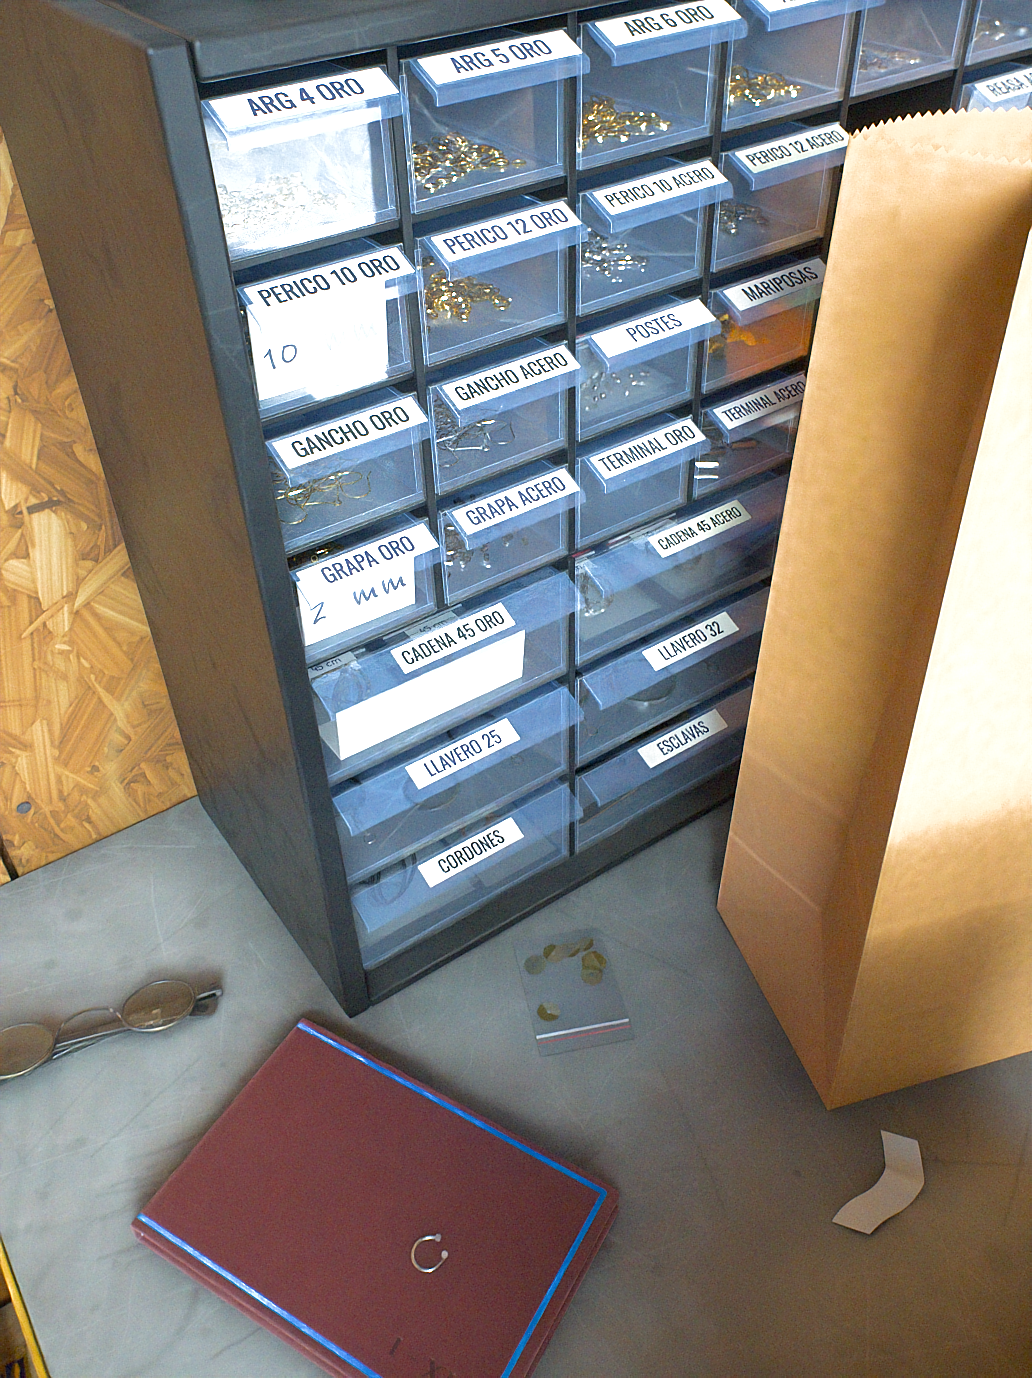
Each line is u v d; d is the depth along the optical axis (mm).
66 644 529
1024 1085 475
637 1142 462
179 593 457
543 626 495
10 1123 479
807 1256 427
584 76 431
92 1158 466
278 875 513
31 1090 490
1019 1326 407
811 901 481
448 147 392
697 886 558
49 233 404
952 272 324
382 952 528
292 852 472
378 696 440
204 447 352
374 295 352
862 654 407
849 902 434
